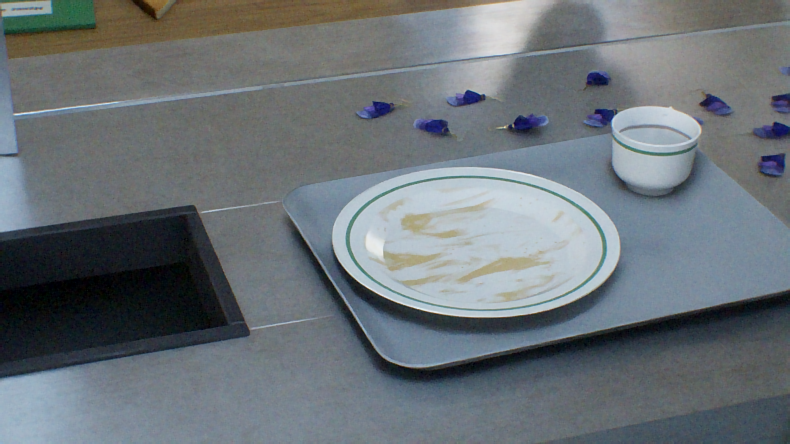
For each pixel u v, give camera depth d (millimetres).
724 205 1520
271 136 1635
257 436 1214
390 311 1357
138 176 1557
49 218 1486
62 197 1519
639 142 1495
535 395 1266
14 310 1774
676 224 1491
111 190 1533
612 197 1532
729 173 1587
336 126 1657
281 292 1386
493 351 1282
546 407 1253
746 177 1580
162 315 1839
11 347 1796
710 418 1261
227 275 1408
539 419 1239
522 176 1520
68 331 1810
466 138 1639
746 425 1278
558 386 1277
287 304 1370
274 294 1383
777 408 1280
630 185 1538
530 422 1236
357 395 1261
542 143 1633
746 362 1310
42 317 1790
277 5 1926
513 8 1928
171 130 1642
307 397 1258
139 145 1612
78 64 1769
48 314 1791
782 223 1466
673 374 1294
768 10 1939
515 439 1218
